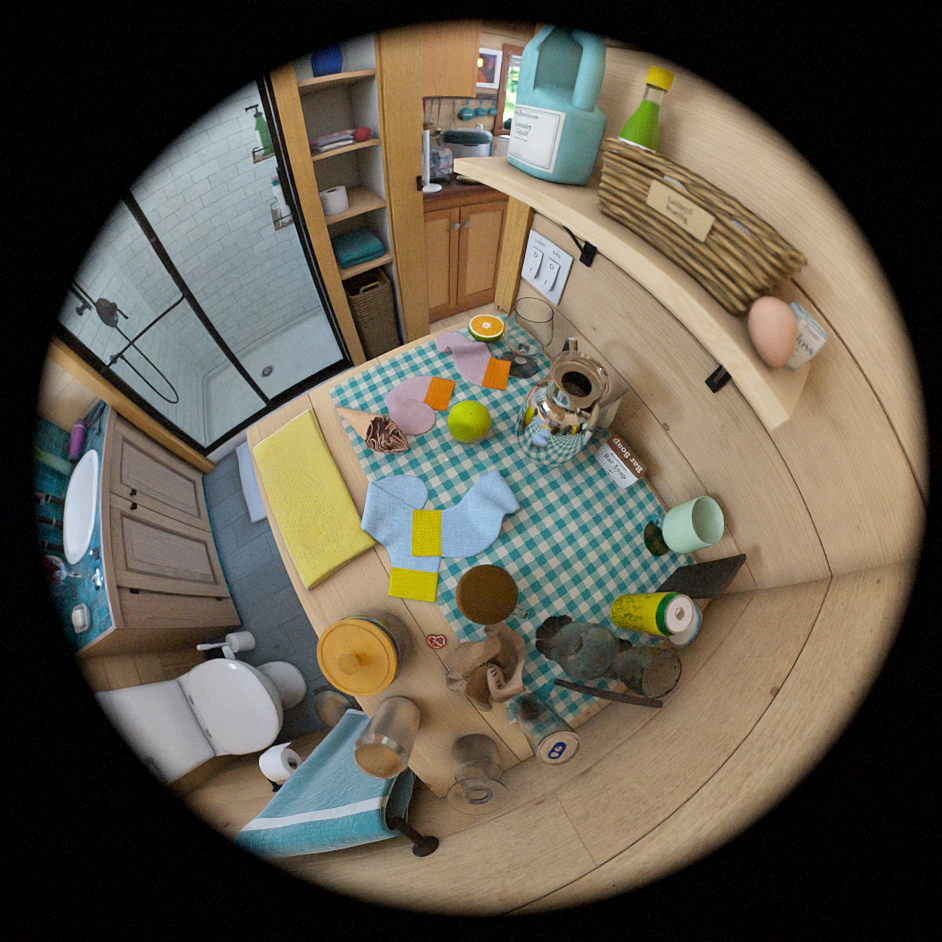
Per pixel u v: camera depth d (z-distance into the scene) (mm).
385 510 483
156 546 717
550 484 531
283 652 1089
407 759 234
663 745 224
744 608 358
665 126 148
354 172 898
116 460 601
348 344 1384
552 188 232
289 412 548
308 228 756
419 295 1358
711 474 403
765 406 155
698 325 178
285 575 1231
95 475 481
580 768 270
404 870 141
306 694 1025
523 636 436
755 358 156
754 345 154
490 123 1057
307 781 323
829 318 138
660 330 370
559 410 403
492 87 784
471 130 919
